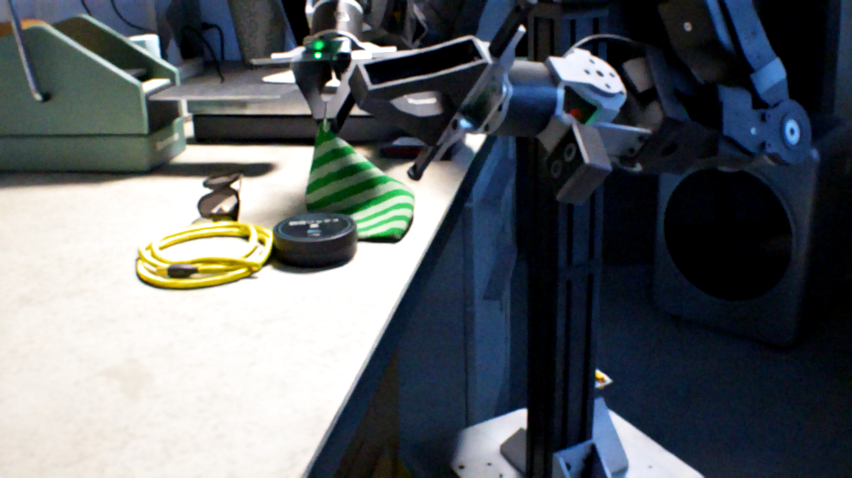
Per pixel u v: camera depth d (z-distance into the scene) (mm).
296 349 619
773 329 2339
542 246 975
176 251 813
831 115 2598
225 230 845
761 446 1929
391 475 1463
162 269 747
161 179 1048
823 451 1887
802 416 2032
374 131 1158
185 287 726
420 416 1558
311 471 482
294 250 759
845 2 2457
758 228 2264
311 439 509
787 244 2228
